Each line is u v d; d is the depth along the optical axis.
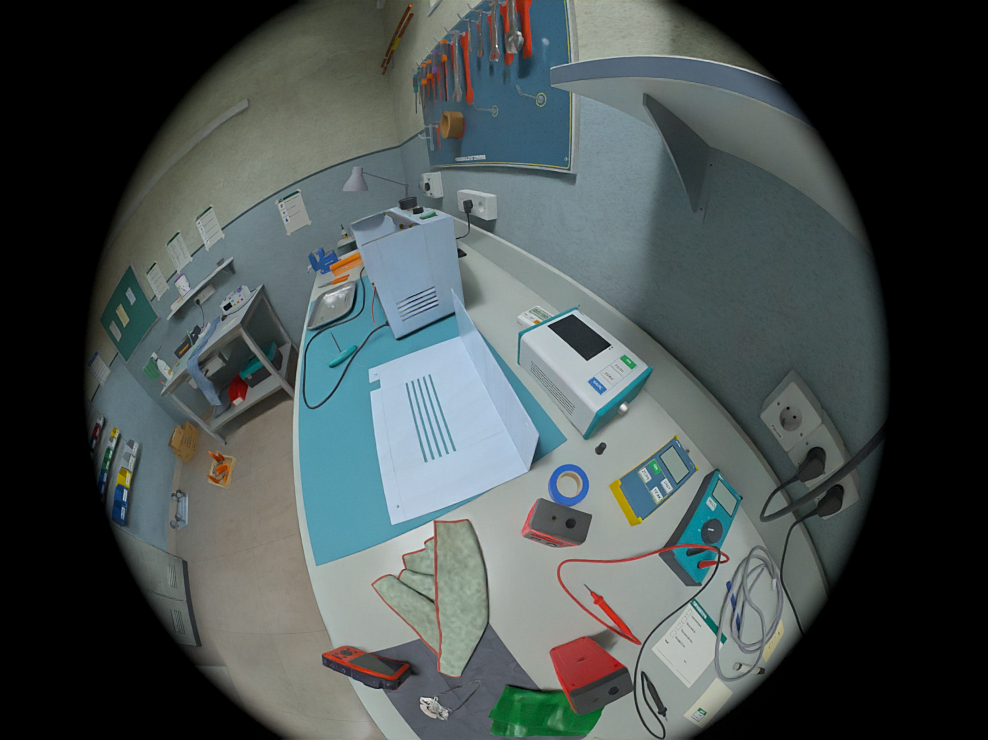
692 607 0.164
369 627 0.200
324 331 0.639
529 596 0.238
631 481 0.296
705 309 0.272
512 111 0.373
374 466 0.371
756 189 0.109
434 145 0.793
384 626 0.205
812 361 0.110
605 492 0.322
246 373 1.330
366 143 1.139
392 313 0.509
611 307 0.454
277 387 1.421
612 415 0.372
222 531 0.825
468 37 0.233
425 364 0.512
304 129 0.801
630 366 0.365
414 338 0.573
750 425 0.234
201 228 0.704
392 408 0.444
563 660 0.142
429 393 0.464
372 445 0.397
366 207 1.500
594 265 0.462
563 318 0.458
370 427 0.421
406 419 0.427
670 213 0.254
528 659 0.174
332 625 0.190
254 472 1.191
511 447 0.382
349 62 0.563
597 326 0.439
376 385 0.486
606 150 0.283
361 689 0.120
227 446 1.313
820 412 0.094
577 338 0.419
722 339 0.258
